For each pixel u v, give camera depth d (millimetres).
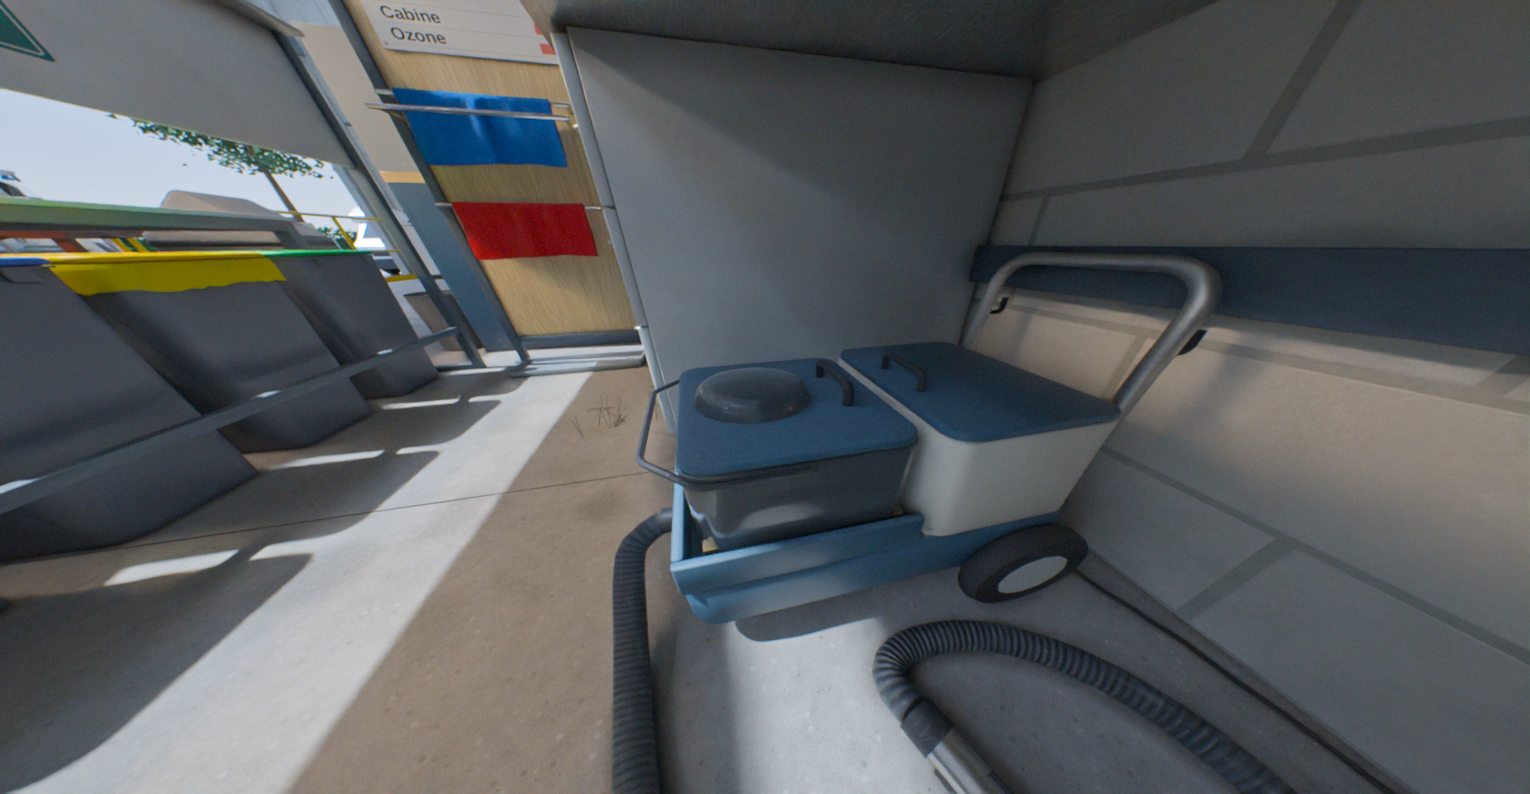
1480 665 279
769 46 416
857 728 367
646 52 398
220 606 498
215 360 740
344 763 345
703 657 431
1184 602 463
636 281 531
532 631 462
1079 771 336
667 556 571
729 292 573
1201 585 442
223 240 1422
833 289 614
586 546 591
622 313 1510
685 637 453
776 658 429
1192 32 367
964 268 653
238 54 798
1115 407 378
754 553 346
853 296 631
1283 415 353
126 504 602
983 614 477
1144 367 373
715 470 293
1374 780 325
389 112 966
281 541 607
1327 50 296
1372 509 313
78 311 578
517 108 1030
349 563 563
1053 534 423
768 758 346
